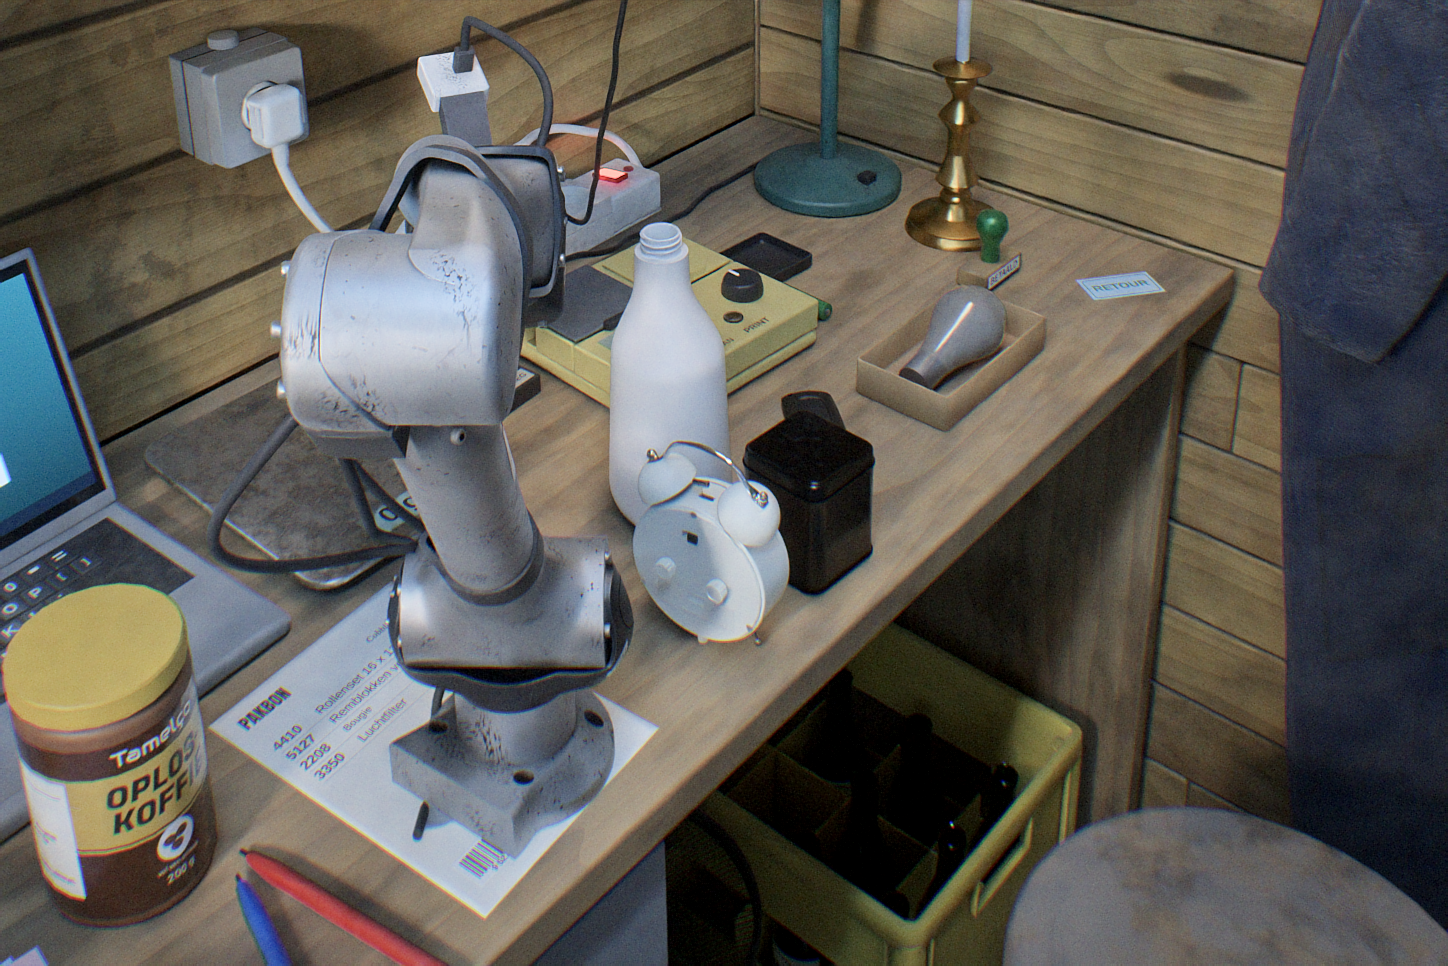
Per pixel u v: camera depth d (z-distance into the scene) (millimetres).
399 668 928
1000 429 1131
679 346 996
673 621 958
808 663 924
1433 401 1167
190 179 1157
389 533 749
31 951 758
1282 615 1408
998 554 1567
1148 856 1093
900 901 1513
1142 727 1521
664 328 1002
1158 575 1456
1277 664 1426
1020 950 1029
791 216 1449
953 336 1175
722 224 1438
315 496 1055
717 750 866
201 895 787
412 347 511
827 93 1466
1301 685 1291
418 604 801
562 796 821
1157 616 1504
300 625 965
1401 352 1153
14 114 1041
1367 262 1103
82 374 1124
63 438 1037
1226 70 1303
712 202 1480
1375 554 1230
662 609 942
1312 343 1175
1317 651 1273
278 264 1236
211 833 800
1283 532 1248
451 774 817
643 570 941
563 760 833
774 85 1657
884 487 1073
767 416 1155
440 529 662
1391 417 1179
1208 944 1029
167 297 1164
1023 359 1200
